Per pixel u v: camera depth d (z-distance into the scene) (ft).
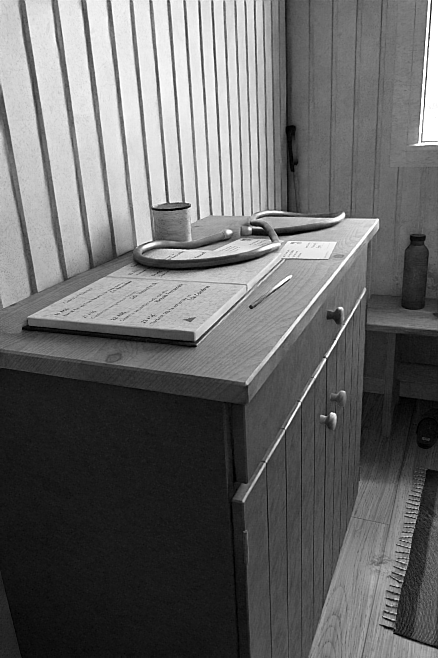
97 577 2.865
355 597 4.806
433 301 7.193
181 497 2.450
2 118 2.939
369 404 7.835
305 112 7.172
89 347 2.436
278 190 7.220
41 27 3.103
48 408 2.570
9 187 2.998
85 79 3.490
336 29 6.732
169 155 4.544
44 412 2.589
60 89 3.290
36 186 3.184
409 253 6.731
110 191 3.845
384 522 5.639
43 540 2.928
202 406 2.234
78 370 2.329
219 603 2.592
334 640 4.433
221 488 2.346
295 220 4.847
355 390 4.854
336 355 3.911
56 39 3.254
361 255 4.478
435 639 4.376
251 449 2.373
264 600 2.788
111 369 2.260
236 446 2.321
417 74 6.557
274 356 2.323
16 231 3.075
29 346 2.482
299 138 7.312
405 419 7.422
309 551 3.693
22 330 2.674
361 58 6.718
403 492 6.052
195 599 2.644
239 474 2.366
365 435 7.117
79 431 2.546
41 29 3.104
